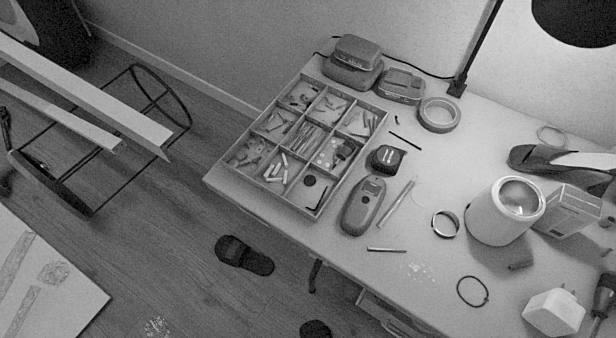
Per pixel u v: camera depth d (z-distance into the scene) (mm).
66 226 1597
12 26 2036
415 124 902
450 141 872
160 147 1245
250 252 1480
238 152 875
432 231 756
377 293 713
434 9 861
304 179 822
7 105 1986
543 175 815
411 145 870
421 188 809
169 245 1533
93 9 2021
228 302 1404
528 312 639
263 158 863
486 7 789
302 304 1390
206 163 1741
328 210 790
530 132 877
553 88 839
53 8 1776
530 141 864
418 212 780
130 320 1383
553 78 822
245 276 1454
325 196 805
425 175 826
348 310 1373
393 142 877
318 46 1191
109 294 1437
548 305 598
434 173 828
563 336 646
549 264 712
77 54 1985
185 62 1856
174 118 1894
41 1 1718
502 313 669
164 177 1709
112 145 1171
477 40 858
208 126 1858
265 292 1419
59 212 1634
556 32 458
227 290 1428
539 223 729
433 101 911
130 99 1976
